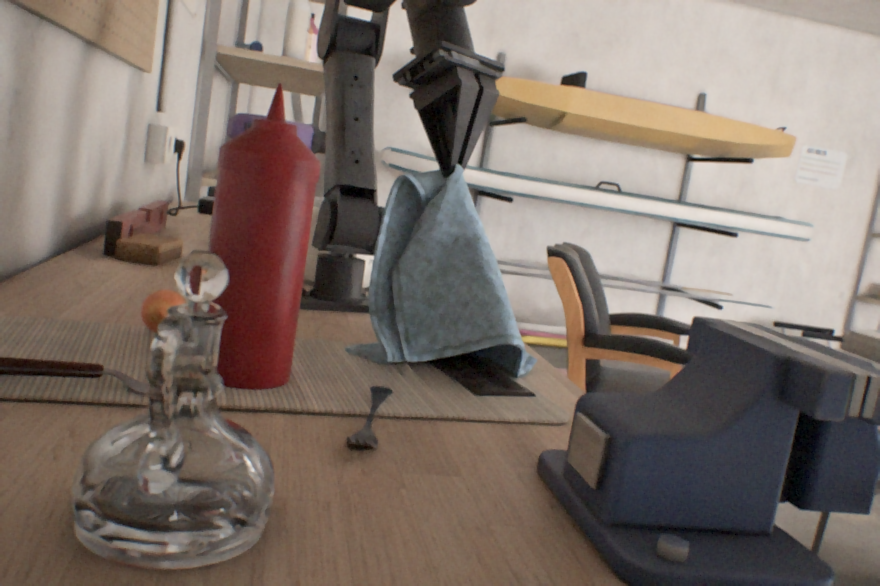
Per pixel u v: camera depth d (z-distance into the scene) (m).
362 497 0.458
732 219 5.178
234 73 3.103
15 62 0.849
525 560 0.413
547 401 0.716
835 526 2.994
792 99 6.035
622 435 0.437
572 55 5.645
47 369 0.549
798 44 5.971
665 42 5.764
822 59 6.030
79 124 1.138
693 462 0.440
